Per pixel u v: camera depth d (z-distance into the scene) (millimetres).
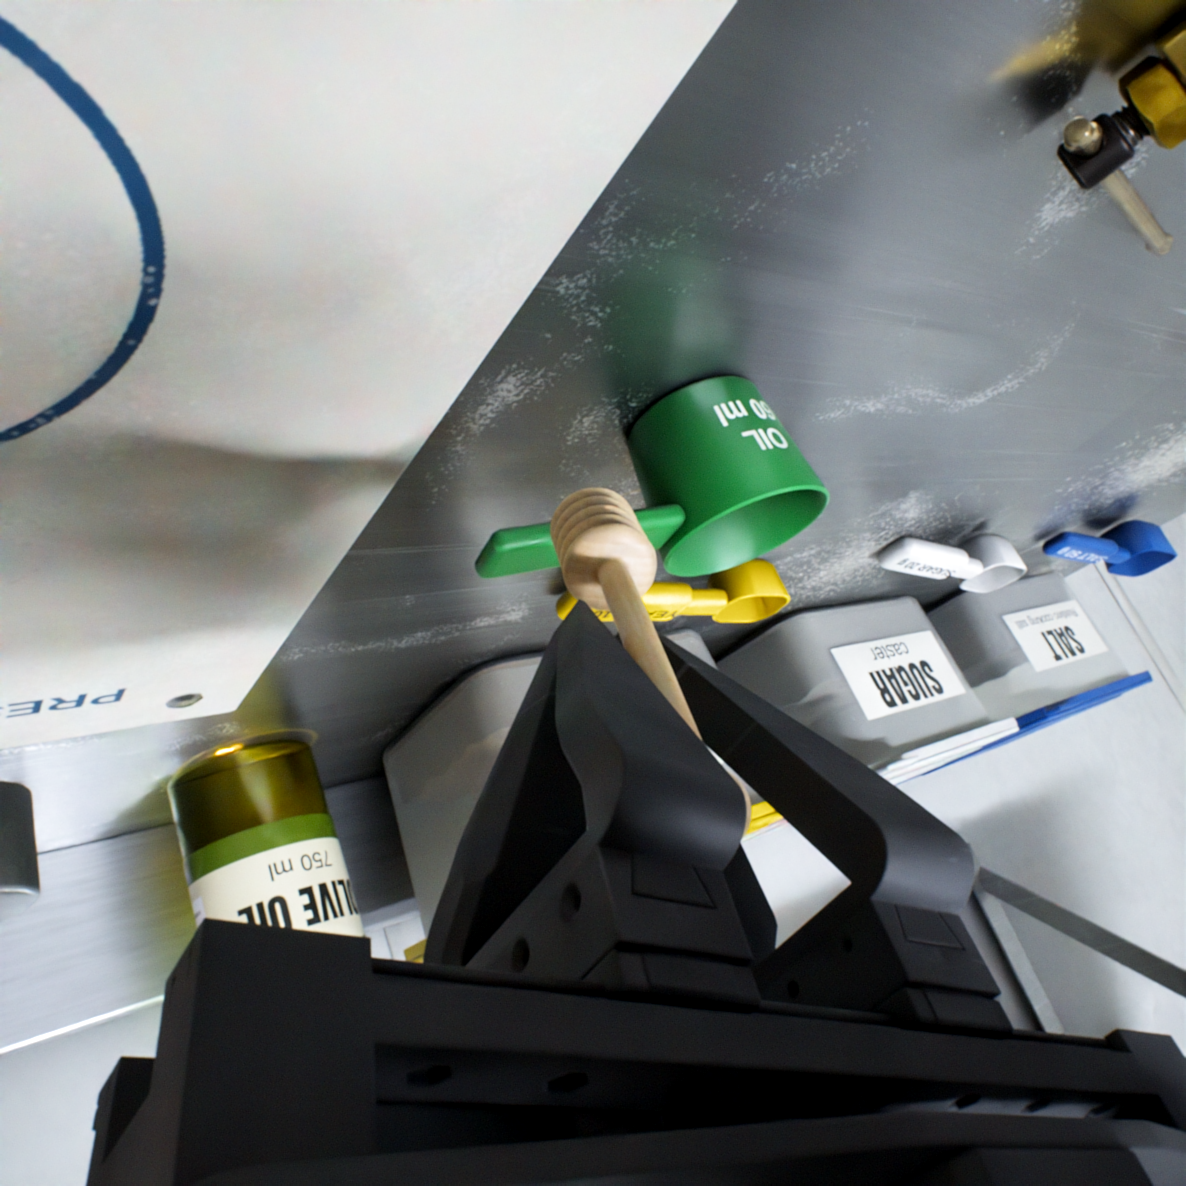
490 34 144
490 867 140
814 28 181
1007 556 594
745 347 283
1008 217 270
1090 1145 92
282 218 161
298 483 238
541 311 230
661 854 115
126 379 182
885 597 685
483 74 149
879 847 133
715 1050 99
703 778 119
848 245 253
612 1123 102
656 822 113
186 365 185
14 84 125
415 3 135
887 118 213
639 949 104
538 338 240
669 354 270
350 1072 77
